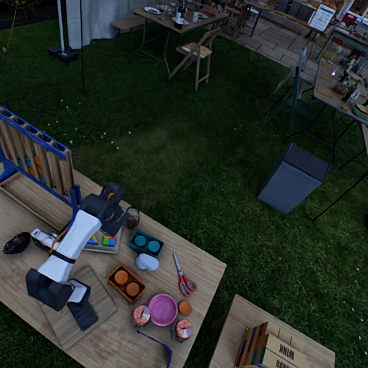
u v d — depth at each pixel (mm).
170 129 2775
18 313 862
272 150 3035
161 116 2893
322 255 2167
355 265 2188
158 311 990
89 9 3149
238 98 3705
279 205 2319
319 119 4014
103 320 915
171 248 1200
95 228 657
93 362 830
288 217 2365
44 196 1191
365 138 2983
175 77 3626
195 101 3315
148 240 1192
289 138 3214
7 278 925
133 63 3590
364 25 8343
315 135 3605
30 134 846
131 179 2172
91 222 640
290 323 1693
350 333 1749
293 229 2277
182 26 3028
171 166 2403
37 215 1098
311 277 1967
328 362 1191
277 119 3580
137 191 2106
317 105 4344
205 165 2537
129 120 2680
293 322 1703
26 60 2962
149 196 2104
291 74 3804
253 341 1068
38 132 856
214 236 2012
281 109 3859
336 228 2439
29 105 2447
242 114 3417
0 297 878
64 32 3724
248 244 2045
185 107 3153
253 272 1887
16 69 2790
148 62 3732
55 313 885
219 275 1171
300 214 2435
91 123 2508
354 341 1688
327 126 3925
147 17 2973
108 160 2245
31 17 3709
